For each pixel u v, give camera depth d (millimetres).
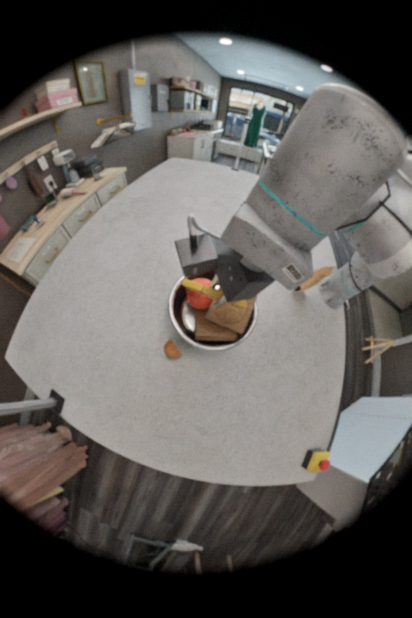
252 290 221
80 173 726
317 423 327
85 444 786
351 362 1187
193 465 283
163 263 519
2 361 565
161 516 539
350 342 1283
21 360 336
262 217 125
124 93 499
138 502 596
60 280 471
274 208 111
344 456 367
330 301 491
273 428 331
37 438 540
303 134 55
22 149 278
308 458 261
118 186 848
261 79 995
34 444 480
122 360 389
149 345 412
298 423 333
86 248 535
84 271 492
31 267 496
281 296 501
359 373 1130
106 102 483
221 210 667
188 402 359
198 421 339
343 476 291
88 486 589
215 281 312
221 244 180
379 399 657
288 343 436
